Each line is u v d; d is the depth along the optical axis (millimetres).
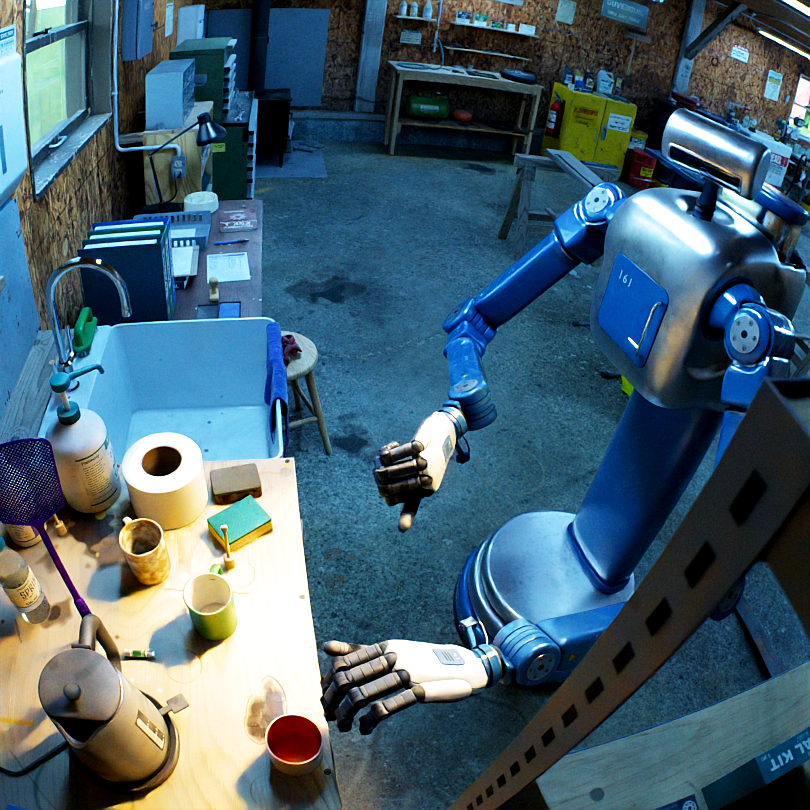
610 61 5786
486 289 1519
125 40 2091
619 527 1669
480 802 445
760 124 6505
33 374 1397
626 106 5573
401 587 2070
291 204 4438
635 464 1573
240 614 954
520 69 5756
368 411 2749
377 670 726
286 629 947
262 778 741
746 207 1083
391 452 1027
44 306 1593
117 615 906
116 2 1834
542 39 5538
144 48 2223
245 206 2520
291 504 1152
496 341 3306
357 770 1539
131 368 1686
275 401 1481
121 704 603
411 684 711
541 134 6241
